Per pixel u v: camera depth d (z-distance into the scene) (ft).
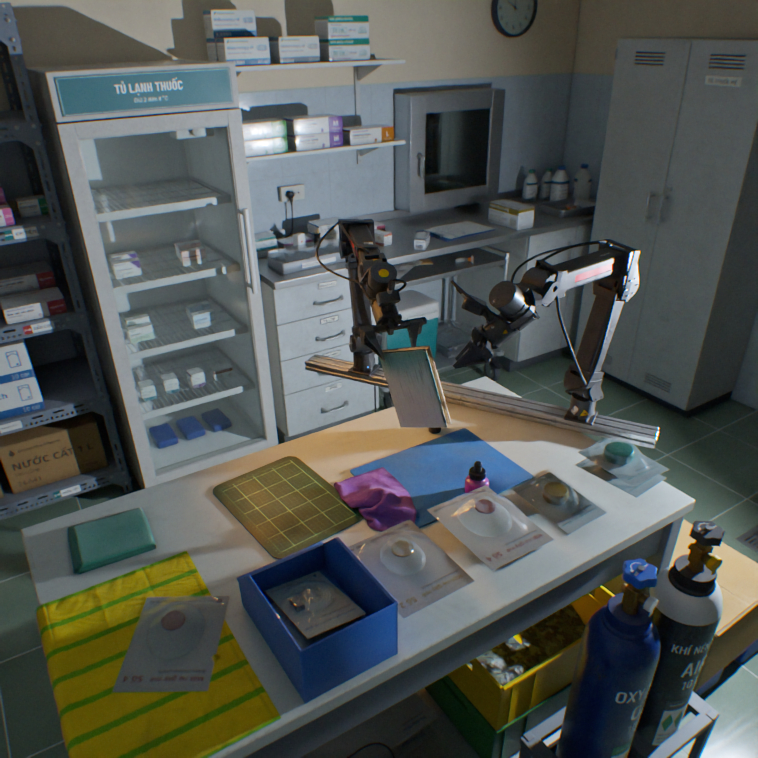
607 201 10.932
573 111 12.652
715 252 9.560
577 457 5.111
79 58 8.141
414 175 10.943
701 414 11.084
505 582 3.973
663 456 10.030
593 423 5.361
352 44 9.057
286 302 9.090
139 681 3.386
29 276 8.089
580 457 5.111
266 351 8.995
